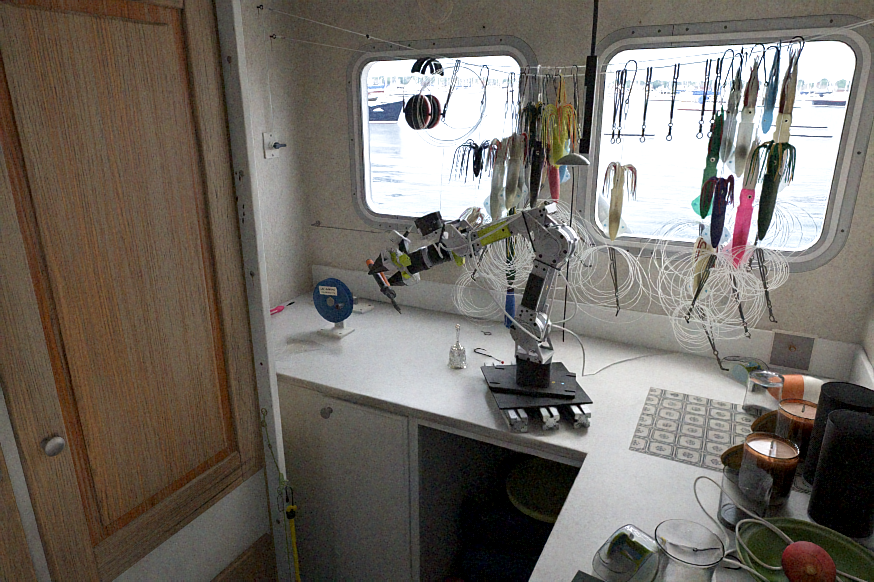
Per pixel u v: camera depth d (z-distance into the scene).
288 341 1.859
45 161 0.870
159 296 1.079
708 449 1.265
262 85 1.984
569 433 1.330
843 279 1.528
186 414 1.173
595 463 1.219
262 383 1.345
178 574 1.234
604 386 1.551
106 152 0.951
